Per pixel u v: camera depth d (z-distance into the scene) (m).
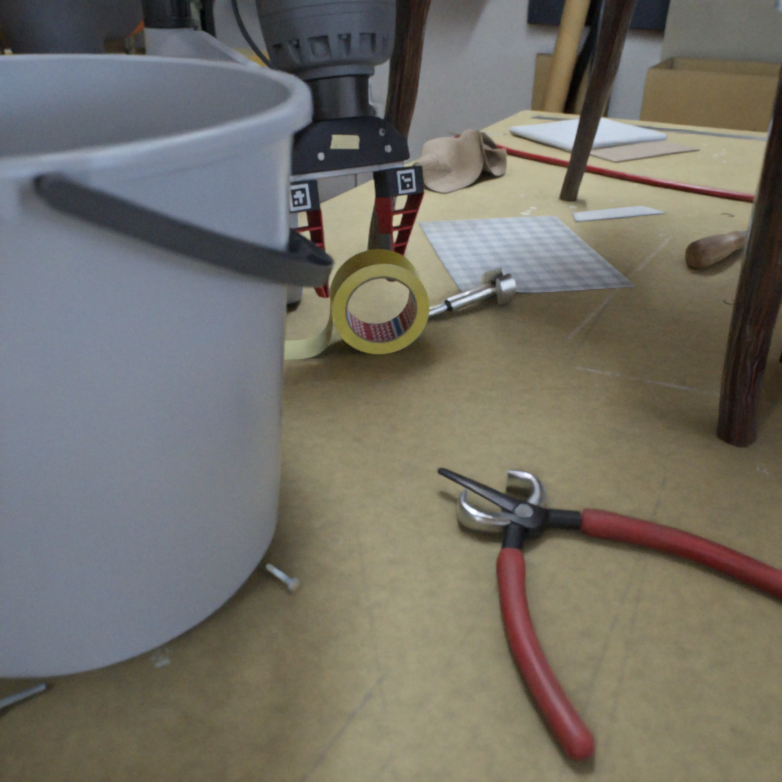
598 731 0.337
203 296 0.294
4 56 0.432
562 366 0.633
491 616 0.395
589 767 0.322
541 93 2.985
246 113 0.410
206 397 0.319
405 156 0.628
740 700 0.351
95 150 0.234
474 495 0.483
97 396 0.282
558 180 1.150
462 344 0.668
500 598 0.394
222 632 0.385
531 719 0.342
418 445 0.531
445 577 0.419
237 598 0.405
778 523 0.460
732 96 2.334
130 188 0.251
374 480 0.496
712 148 1.344
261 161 0.300
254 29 3.552
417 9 0.712
